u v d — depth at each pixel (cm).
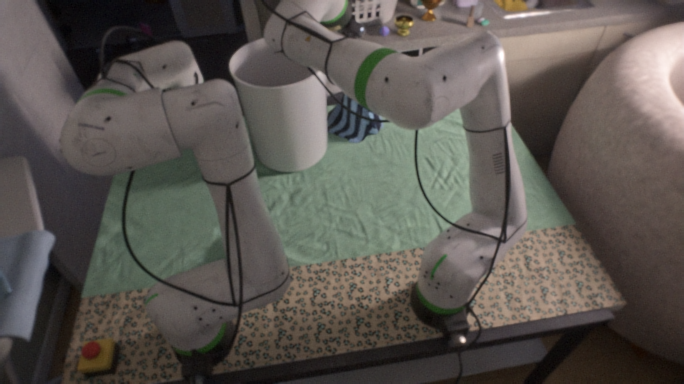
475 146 94.1
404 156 150.2
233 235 85.9
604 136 134.3
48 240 115.1
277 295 96.0
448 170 145.0
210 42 353.0
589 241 145.4
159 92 70.8
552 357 142.6
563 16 180.0
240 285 76.2
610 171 131.6
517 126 222.5
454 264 92.4
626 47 151.7
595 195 138.2
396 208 134.8
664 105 124.8
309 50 94.6
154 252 126.9
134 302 116.3
